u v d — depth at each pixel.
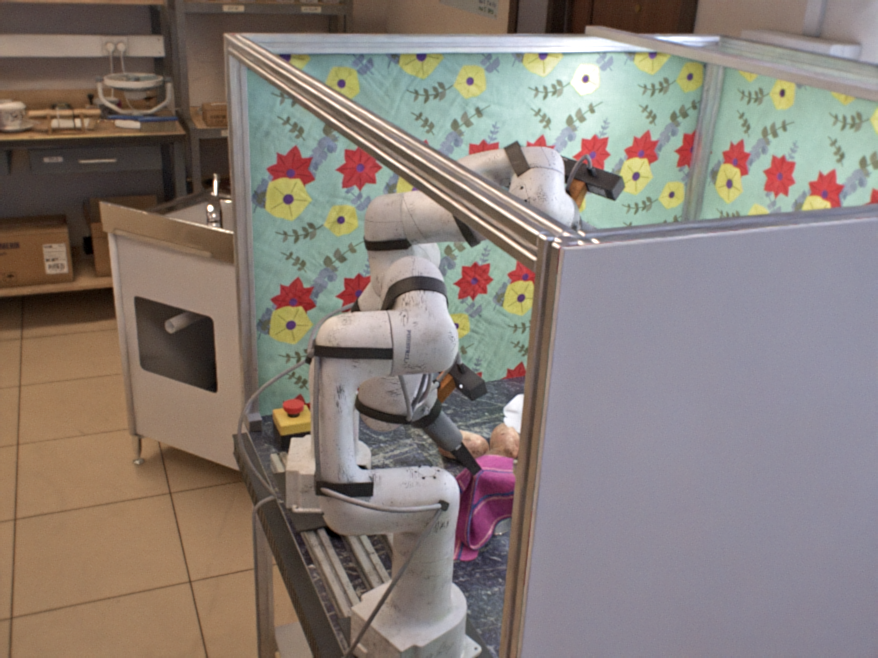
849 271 0.710
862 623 0.917
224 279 2.653
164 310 3.069
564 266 0.603
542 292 0.635
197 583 2.579
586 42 1.817
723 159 2.001
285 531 1.547
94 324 4.140
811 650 0.901
